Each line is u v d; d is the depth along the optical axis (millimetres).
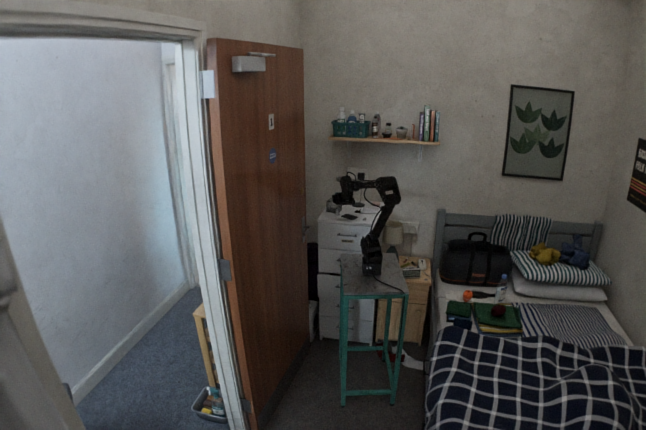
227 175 1432
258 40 1811
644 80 1849
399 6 2279
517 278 2377
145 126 2668
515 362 1653
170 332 2832
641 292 1840
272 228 1872
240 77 1423
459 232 2670
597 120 2221
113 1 843
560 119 2279
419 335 2649
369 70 2473
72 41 1861
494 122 2405
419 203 2720
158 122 2820
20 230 1673
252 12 1699
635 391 1354
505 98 2333
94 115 2143
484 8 2160
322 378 2415
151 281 2883
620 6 1915
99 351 2288
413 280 2527
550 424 1281
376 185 1810
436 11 2239
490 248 2361
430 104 2463
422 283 2494
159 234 2966
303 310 2446
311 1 2383
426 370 2343
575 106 2231
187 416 2062
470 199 2625
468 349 1775
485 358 1698
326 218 2455
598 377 1346
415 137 2551
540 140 2361
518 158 2439
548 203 2500
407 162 2637
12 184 1605
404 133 2462
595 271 2170
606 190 2360
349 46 2443
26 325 664
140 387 2251
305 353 2578
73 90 1941
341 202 2295
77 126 2015
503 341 1777
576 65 2137
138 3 939
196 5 1232
